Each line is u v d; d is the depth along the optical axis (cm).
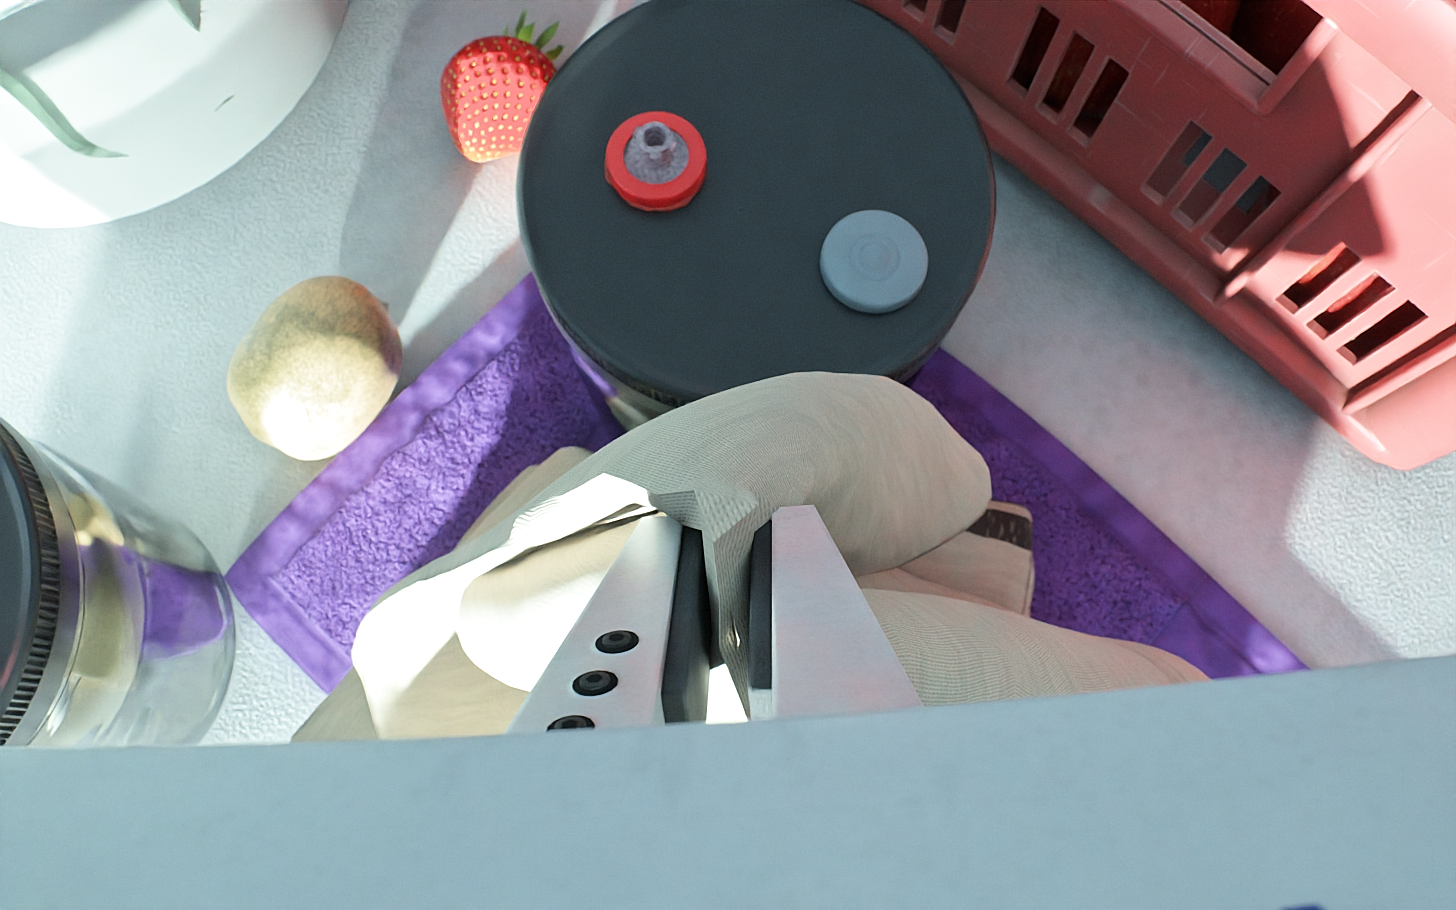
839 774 5.4
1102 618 34.8
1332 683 5.6
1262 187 38.6
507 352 36.3
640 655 10.3
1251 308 35.0
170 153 35.2
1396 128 24.5
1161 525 35.9
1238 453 36.5
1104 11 29.6
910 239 23.8
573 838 5.2
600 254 23.9
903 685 9.5
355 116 38.4
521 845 5.2
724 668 11.7
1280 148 28.9
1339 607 35.4
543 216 24.1
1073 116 34.1
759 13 25.3
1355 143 26.8
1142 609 34.9
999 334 37.2
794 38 25.1
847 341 23.6
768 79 24.9
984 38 34.1
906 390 21.5
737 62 25.0
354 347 32.3
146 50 30.5
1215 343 37.3
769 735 5.7
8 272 37.0
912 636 15.8
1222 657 34.6
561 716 9.5
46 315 36.6
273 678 34.3
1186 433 36.6
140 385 36.2
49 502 23.8
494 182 37.9
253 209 37.6
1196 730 5.4
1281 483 36.3
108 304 36.8
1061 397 36.7
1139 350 37.1
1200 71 28.8
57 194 34.8
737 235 24.1
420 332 36.8
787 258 24.0
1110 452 36.4
